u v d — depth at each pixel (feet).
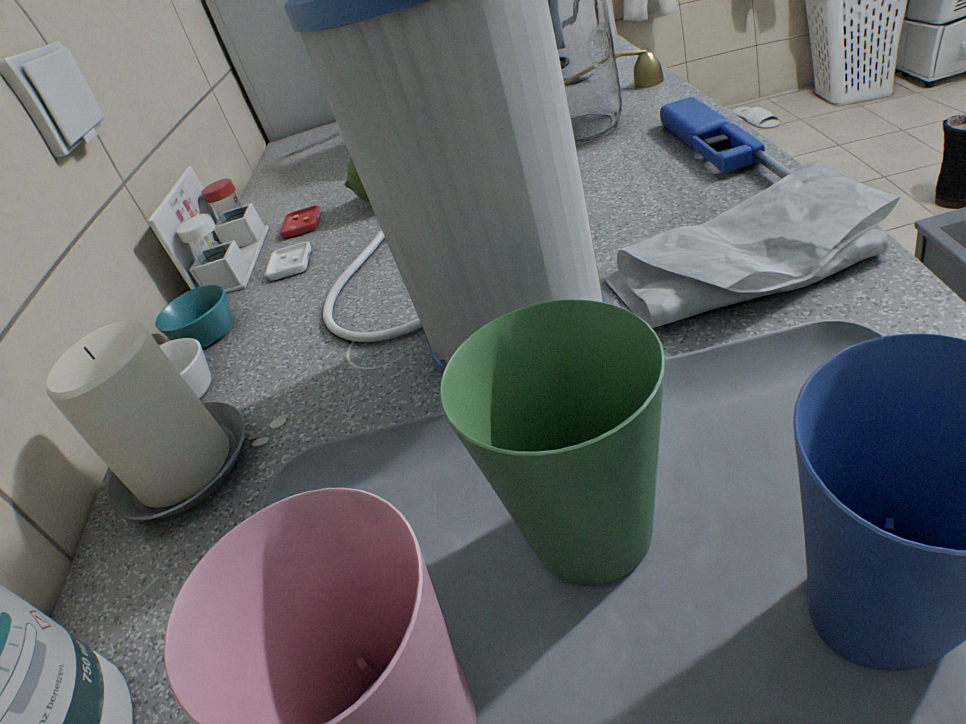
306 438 1.299
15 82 1.373
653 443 0.710
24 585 1.074
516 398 0.888
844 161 7.034
